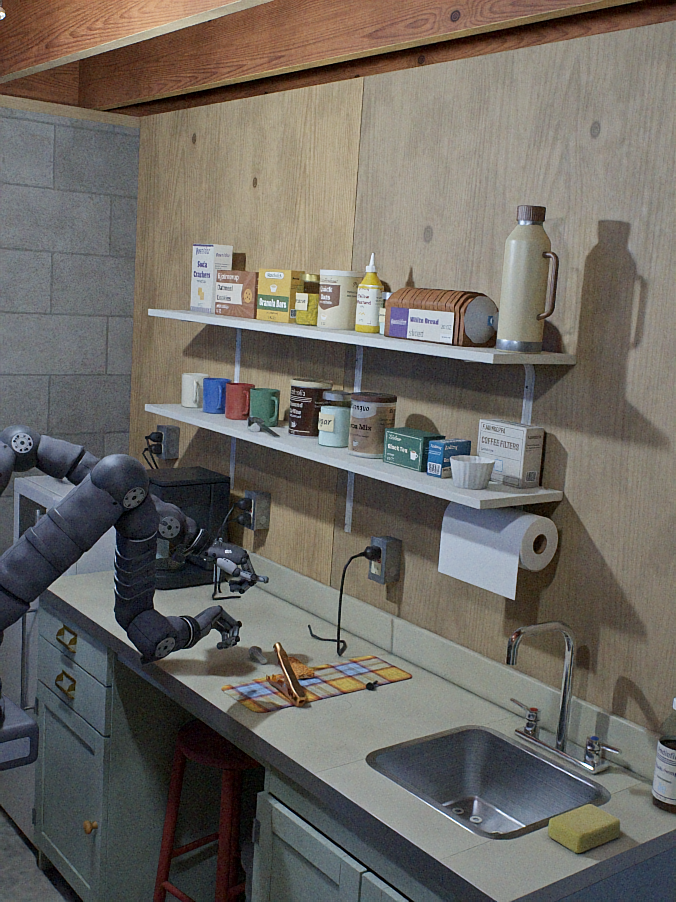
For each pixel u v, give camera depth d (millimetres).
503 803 2119
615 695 2066
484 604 2345
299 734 2085
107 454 3682
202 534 2357
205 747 2625
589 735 2097
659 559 1971
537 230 1998
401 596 2571
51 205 3414
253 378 3059
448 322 2140
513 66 2207
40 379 3489
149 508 1830
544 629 1977
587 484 2099
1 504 3478
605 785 1955
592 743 2005
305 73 3177
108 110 3588
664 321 1940
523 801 2077
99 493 1745
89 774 2783
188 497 2955
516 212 2218
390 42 2246
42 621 2982
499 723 2204
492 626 2328
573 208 2097
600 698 2096
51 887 3050
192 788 2874
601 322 2054
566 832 1717
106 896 2762
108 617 2705
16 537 3403
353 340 2292
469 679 2364
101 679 2679
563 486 2149
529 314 2009
